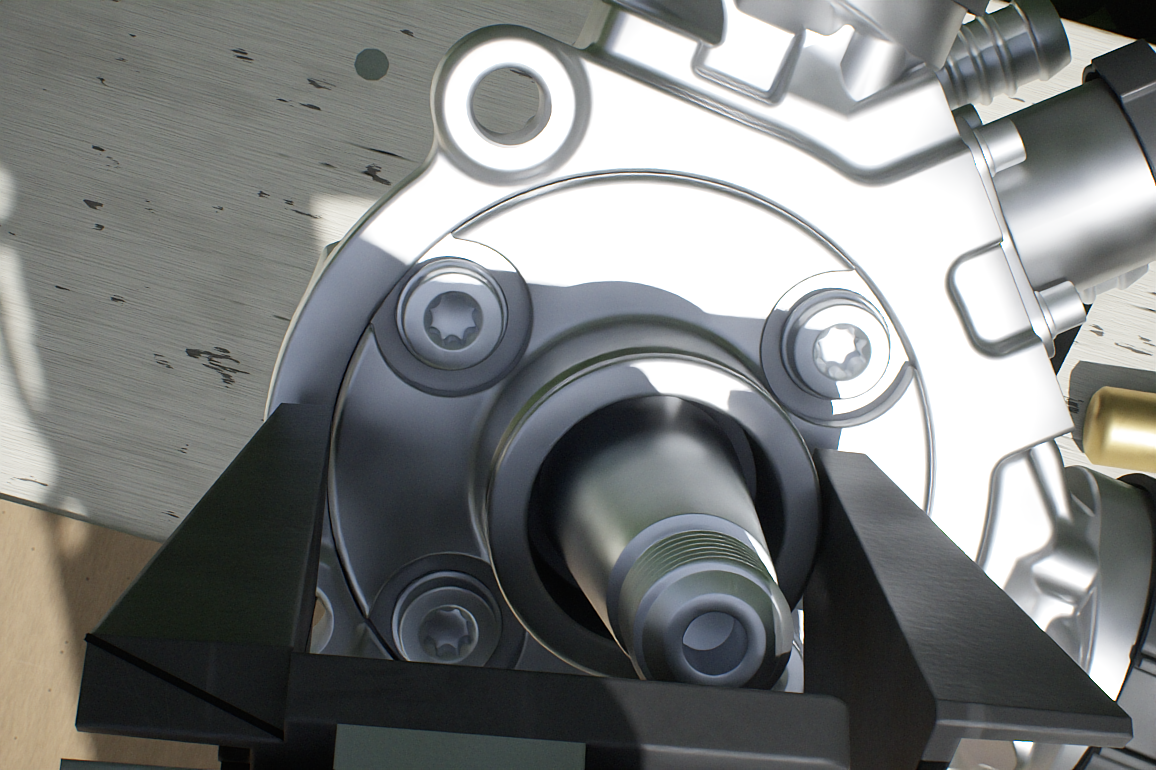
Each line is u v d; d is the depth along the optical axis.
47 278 0.650
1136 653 0.393
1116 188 0.391
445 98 0.369
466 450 0.378
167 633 0.277
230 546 0.306
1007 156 0.387
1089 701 0.285
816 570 0.362
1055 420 0.386
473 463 0.377
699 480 0.330
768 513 0.367
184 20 0.667
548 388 0.357
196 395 0.648
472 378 0.380
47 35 0.663
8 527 0.634
